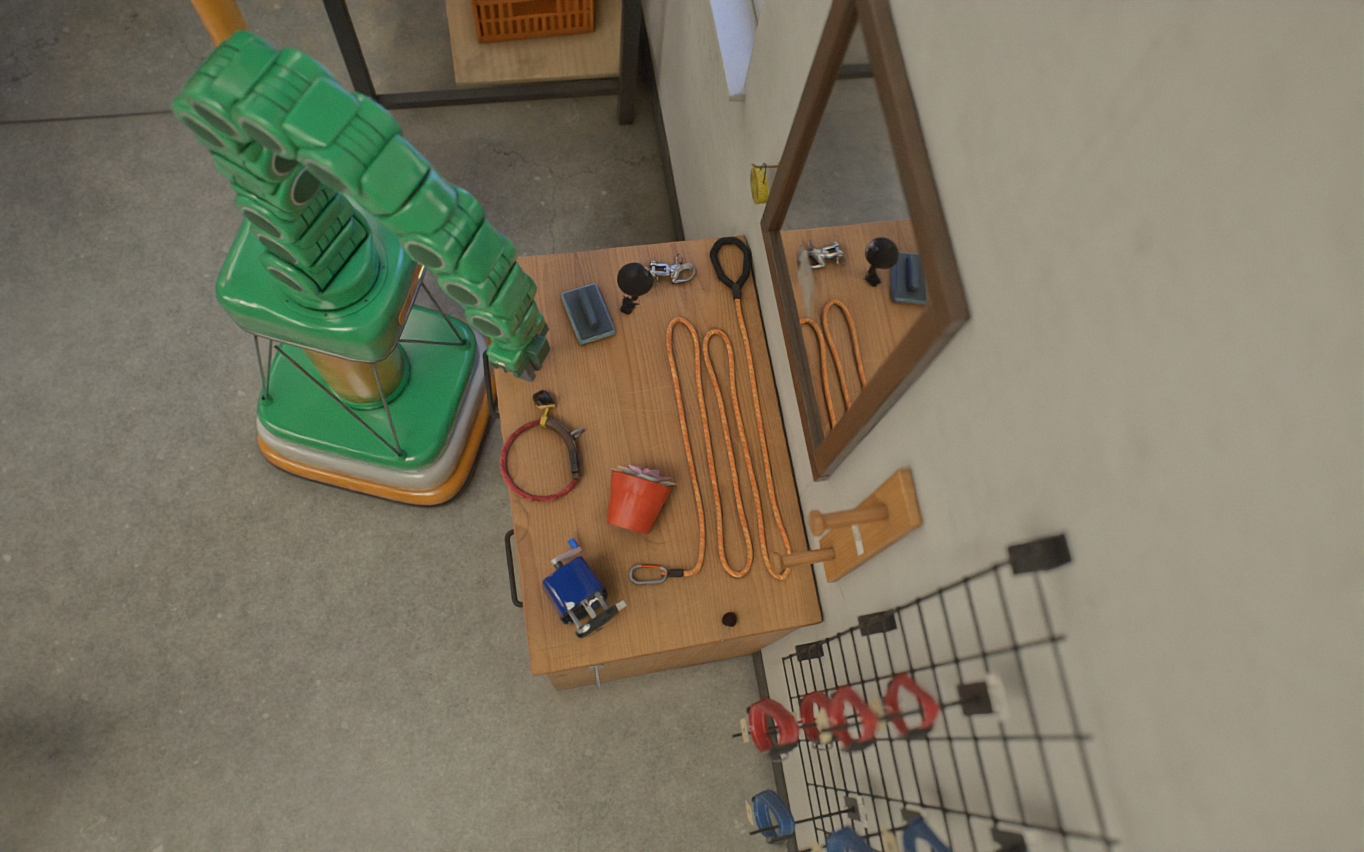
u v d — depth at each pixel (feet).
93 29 8.899
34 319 8.073
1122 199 2.387
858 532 4.666
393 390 7.415
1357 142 1.705
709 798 7.828
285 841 7.270
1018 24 2.749
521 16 8.578
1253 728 2.180
